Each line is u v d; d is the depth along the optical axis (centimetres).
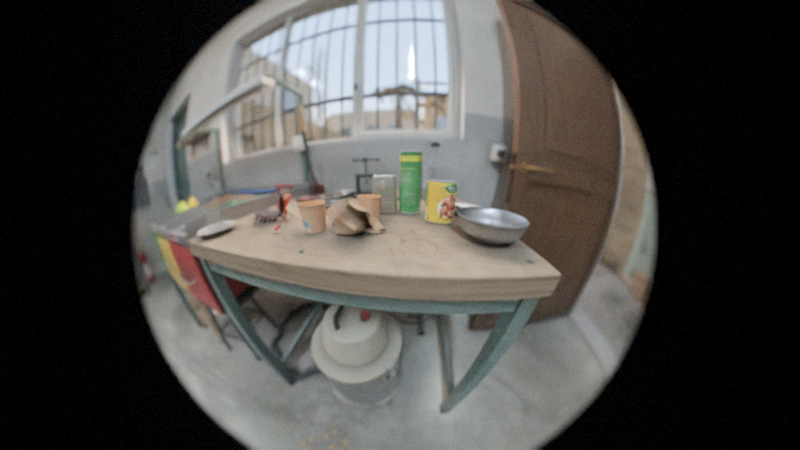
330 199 66.1
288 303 113.6
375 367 44.0
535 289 19.0
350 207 29.1
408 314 103.4
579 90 37.9
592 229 62.6
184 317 66.9
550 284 18.5
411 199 45.7
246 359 62.7
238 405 34.9
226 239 28.5
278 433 30.8
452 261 23.0
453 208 38.3
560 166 55.2
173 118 81.9
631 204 85.7
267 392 49.3
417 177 44.0
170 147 99.1
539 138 52.6
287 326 93.3
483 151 76.3
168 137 89.1
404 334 95.0
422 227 36.6
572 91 39.6
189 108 73.5
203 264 30.5
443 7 49.9
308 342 84.7
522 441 23.8
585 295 99.2
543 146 53.5
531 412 36.8
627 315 51.7
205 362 46.6
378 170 86.1
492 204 77.4
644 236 62.4
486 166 78.8
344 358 42.4
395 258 24.0
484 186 82.6
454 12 49.7
